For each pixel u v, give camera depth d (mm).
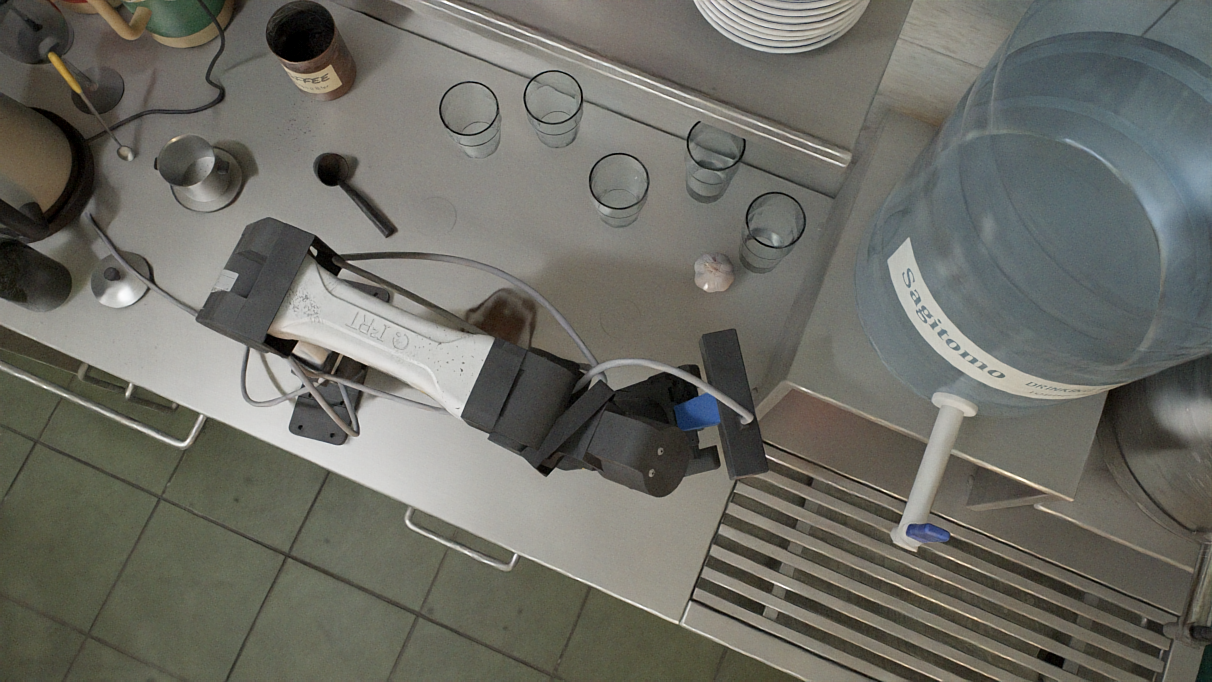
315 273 709
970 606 1094
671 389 842
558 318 783
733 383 789
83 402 1168
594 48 658
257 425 1142
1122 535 944
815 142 629
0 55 1254
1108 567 1102
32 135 1116
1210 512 844
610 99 1207
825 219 1200
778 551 1108
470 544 1950
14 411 2015
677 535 1111
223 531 1957
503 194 1208
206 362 1159
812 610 1147
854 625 1143
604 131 1228
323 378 978
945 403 840
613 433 722
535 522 1115
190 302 1177
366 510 1966
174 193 1203
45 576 1938
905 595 1150
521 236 1195
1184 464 832
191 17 1201
